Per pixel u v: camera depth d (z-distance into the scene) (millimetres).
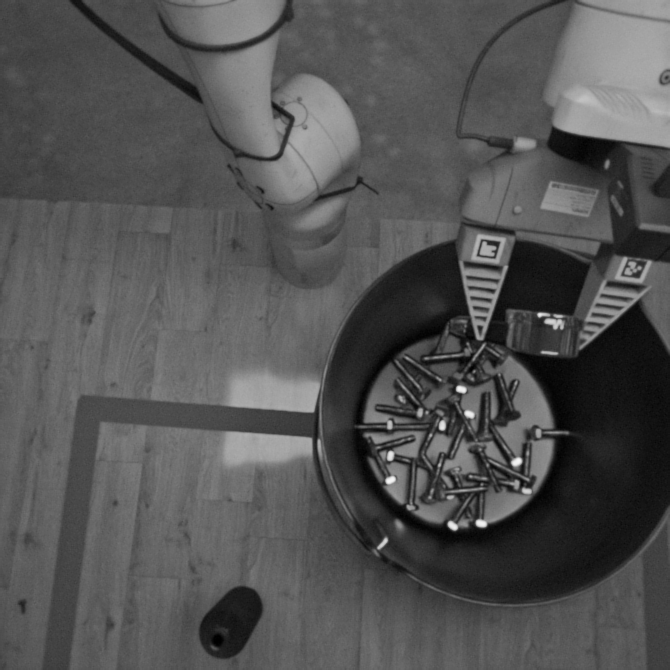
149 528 761
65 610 741
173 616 740
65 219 849
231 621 583
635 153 296
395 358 802
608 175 322
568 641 733
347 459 660
